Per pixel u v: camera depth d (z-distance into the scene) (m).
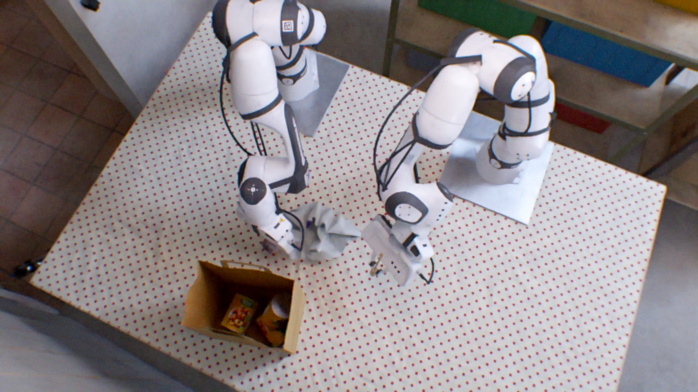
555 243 1.645
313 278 1.609
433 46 2.257
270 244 1.603
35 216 2.592
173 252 1.640
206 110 1.824
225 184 1.723
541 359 1.519
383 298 1.586
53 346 1.637
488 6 2.151
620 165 2.679
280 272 1.616
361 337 1.544
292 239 1.455
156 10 2.230
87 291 1.596
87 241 1.654
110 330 2.389
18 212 2.600
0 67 2.915
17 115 2.802
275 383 1.499
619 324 1.553
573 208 1.688
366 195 1.707
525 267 1.618
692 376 2.303
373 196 1.706
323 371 1.510
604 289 1.592
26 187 2.649
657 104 2.150
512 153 1.386
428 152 1.762
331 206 1.694
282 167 1.346
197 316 1.376
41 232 2.561
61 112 2.807
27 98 2.840
